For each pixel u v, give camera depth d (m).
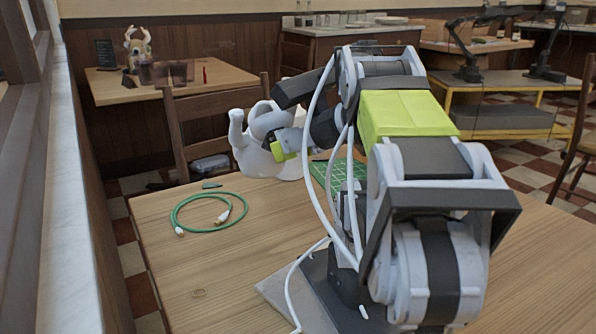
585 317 0.488
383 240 0.250
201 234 0.651
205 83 1.681
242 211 0.719
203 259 0.591
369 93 0.335
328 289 0.508
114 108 2.223
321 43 2.326
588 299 0.516
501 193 0.225
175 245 0.623
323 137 0.476
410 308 0.242
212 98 1.171
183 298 0.516
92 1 1.968
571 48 4.084
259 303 0.508
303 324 0.465
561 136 2.583
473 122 2.587
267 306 0.503
